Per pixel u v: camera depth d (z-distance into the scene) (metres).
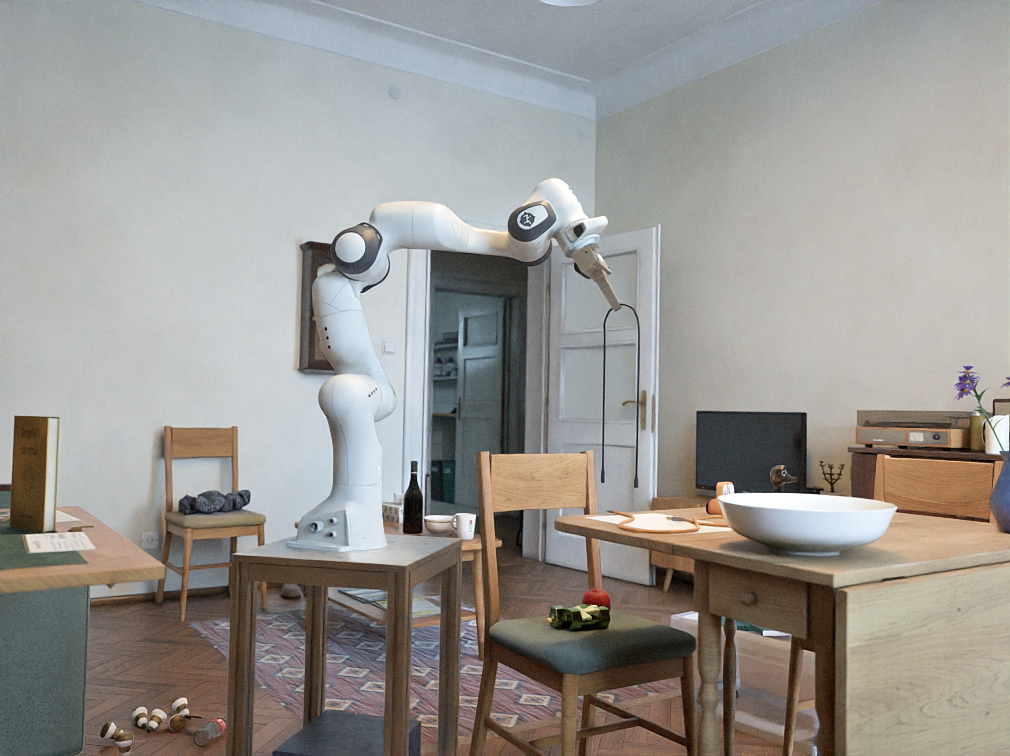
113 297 4.327
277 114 4.813
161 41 4.481
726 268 5.028
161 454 4.436
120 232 4.352
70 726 2.295
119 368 4.335
